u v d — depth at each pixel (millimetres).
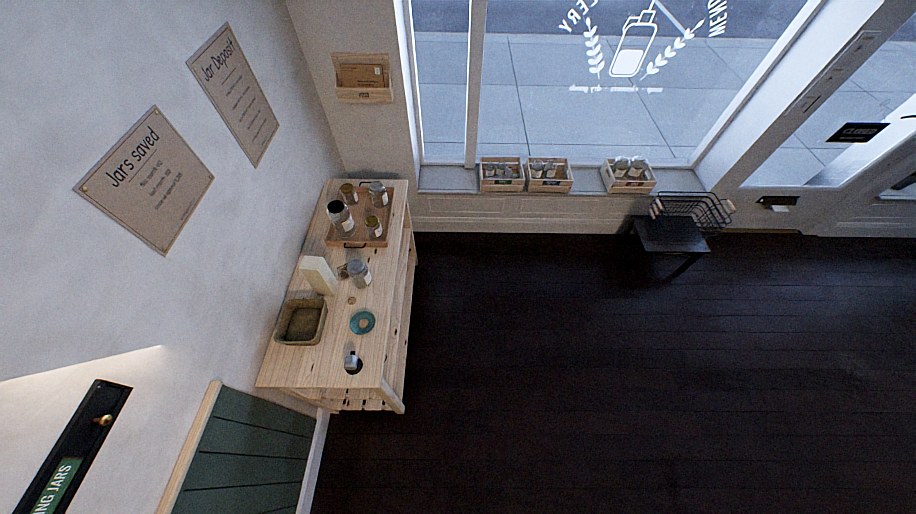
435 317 2181
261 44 1181
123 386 690
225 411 1002
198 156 898
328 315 1313
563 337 2115
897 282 2401
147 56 747
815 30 1587
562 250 2517
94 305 643
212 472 950
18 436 533
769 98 1817
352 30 1426
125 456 707
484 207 2387
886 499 1652
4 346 515
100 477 657
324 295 1364
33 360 551
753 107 1914
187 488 862
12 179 522
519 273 2391
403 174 2122
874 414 1881
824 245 2589
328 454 1723
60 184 586
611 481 1676
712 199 2310
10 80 519
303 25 1411
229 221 1024
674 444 1777
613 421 1837
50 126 570
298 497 1481
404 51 1620
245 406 1097
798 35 1662
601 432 1804
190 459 849
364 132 1858
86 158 626
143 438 748
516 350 2061
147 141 747
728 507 1623
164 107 792
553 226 2544
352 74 1552
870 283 2392
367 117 1779
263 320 1212
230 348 1035
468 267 2413
